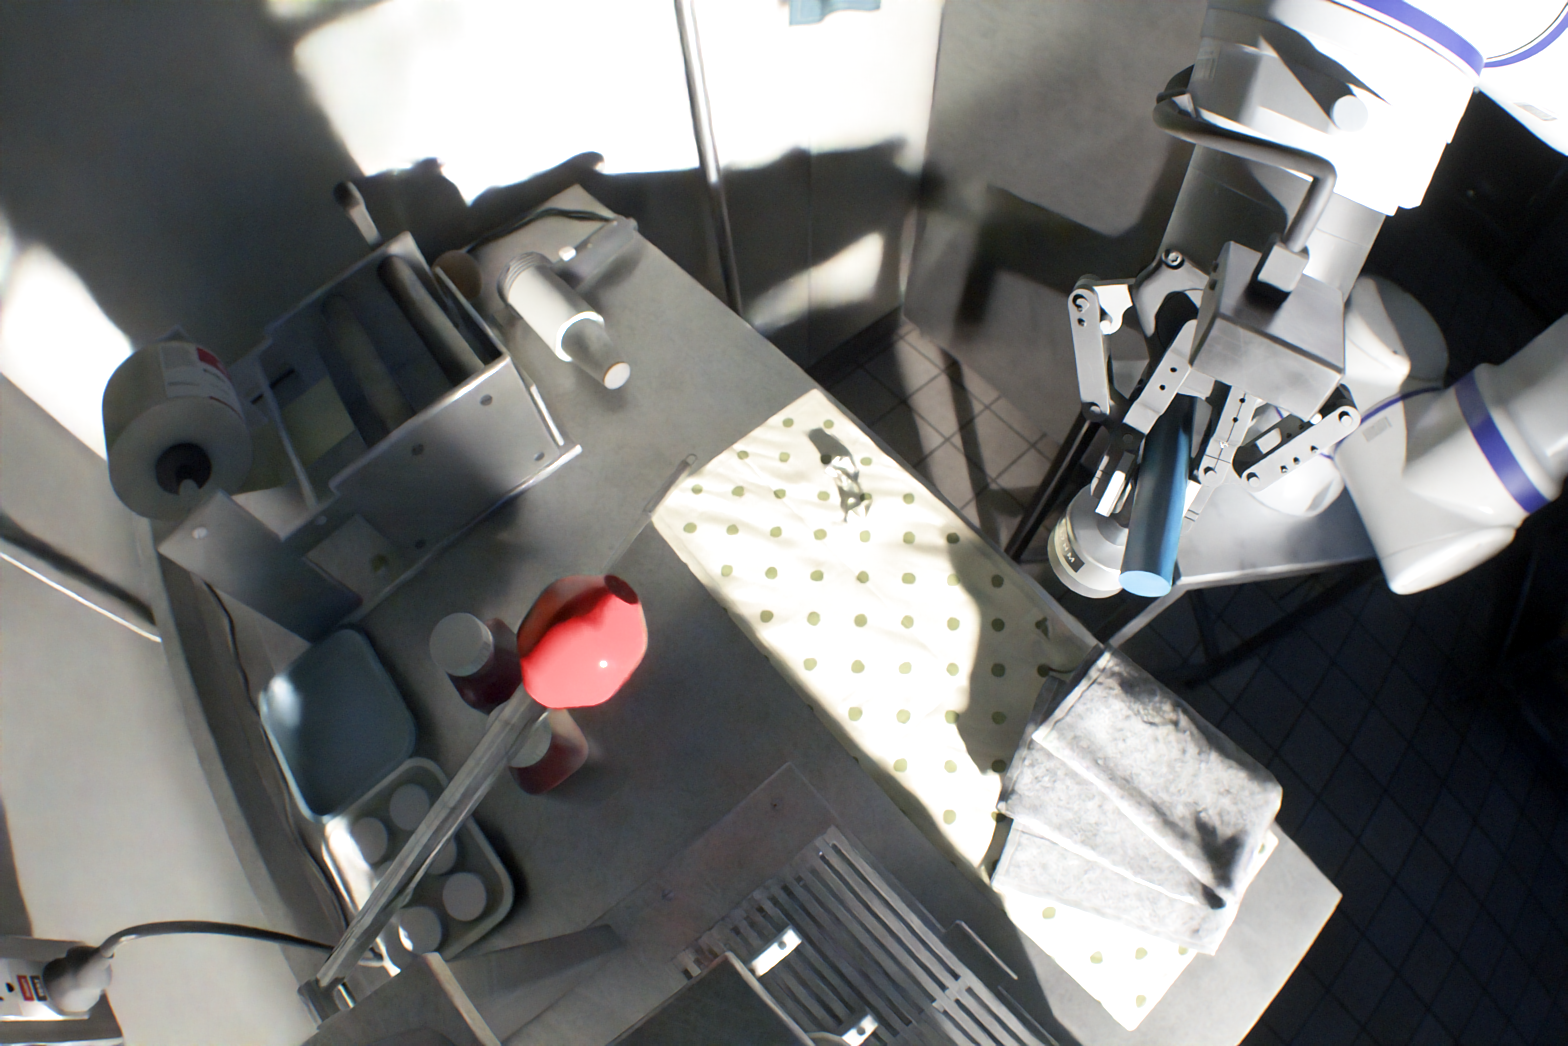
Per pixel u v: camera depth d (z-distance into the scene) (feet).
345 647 1.932
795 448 2.230
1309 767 4.448
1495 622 4.857
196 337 2.151
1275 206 0.606
